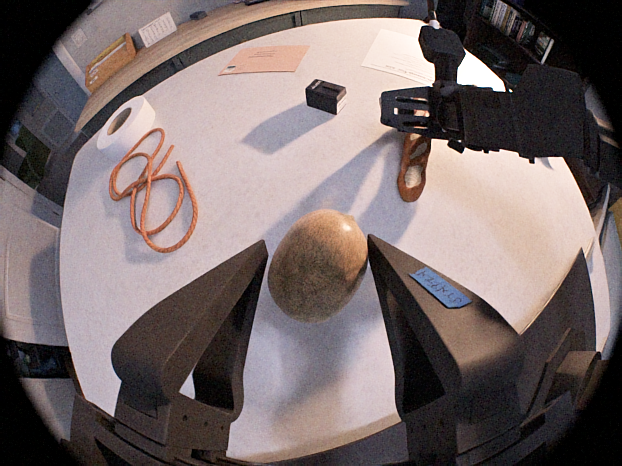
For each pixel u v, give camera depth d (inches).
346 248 3.23
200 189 12.68
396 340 2.85
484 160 11.91
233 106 14.58
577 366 4.45
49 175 68.37
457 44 5.73
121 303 11.07
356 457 7.12
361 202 11.63
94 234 12.80
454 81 6.99
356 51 15.95
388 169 12.07
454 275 10.18
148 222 12.44
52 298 31.91
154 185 13.22
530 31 14.24
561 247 9.62
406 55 15.57
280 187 12.22
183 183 12.95
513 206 10.87
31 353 18.89
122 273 11.63
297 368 9.62
